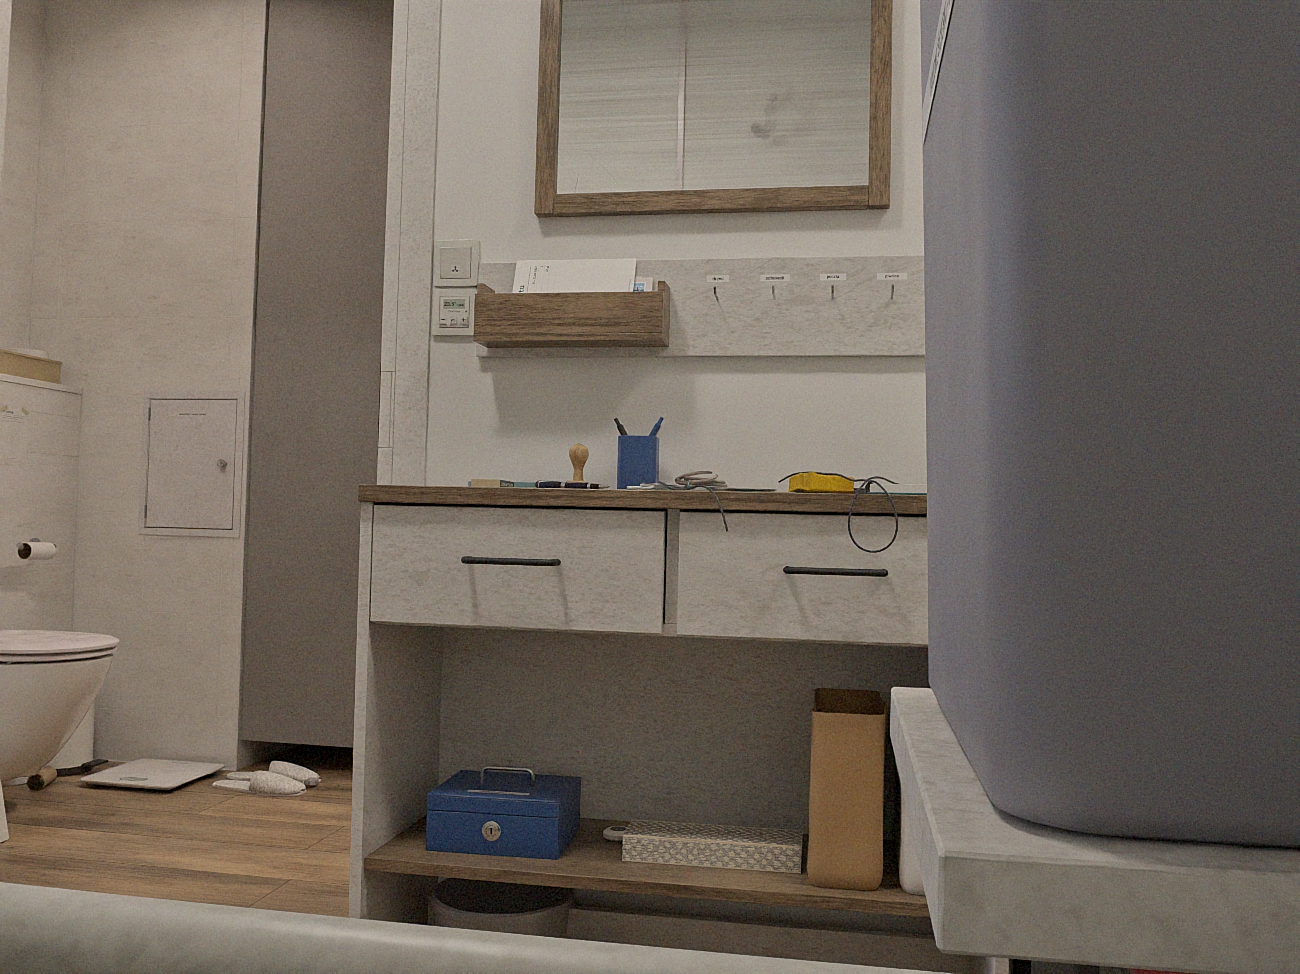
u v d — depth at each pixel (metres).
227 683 3.259
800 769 1.750
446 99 1.928
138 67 3.389
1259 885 0.181
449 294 1.904
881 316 1.767
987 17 0.212
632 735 1.799
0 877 2.240
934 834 0.203
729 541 1.484
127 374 3.355
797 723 1.754
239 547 3.268
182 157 3.350
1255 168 0.192
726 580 1.483
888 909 1.438
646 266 1.837
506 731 1.837
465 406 1.901
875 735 1.477
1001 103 0.208
